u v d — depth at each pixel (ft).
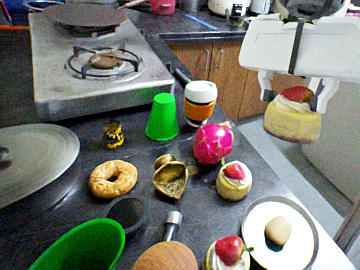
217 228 1.680
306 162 6.244
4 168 1.553
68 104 2.054
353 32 1.016
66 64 2.400
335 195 5.568
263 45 1.278
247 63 1.317
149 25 4.426
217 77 5.492
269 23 1.284
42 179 1.521
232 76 5.734
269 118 1.149
